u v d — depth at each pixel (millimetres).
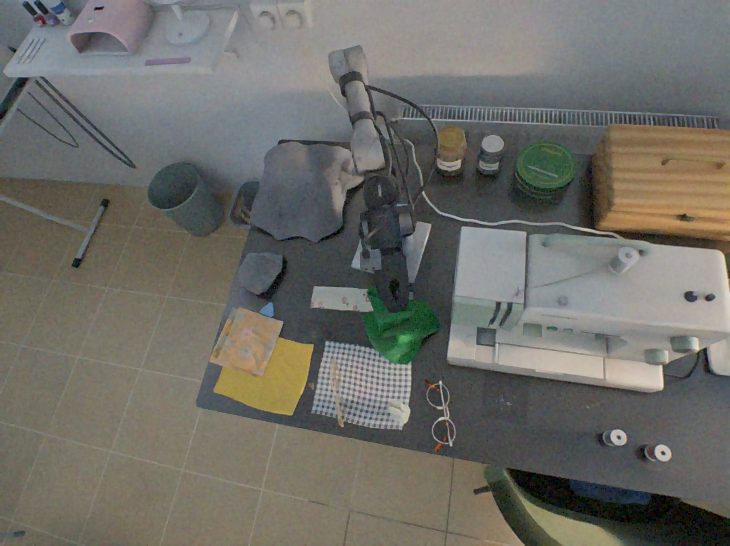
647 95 1139
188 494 1546
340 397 884
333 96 1235
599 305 619
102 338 1870
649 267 630
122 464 1627
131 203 2168
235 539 1462
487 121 1221
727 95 1087
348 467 1504
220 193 2103
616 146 911
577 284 636
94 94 1566
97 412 1731
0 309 2024
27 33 1330
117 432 1684
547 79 1156
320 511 1459
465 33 1075
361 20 1094
